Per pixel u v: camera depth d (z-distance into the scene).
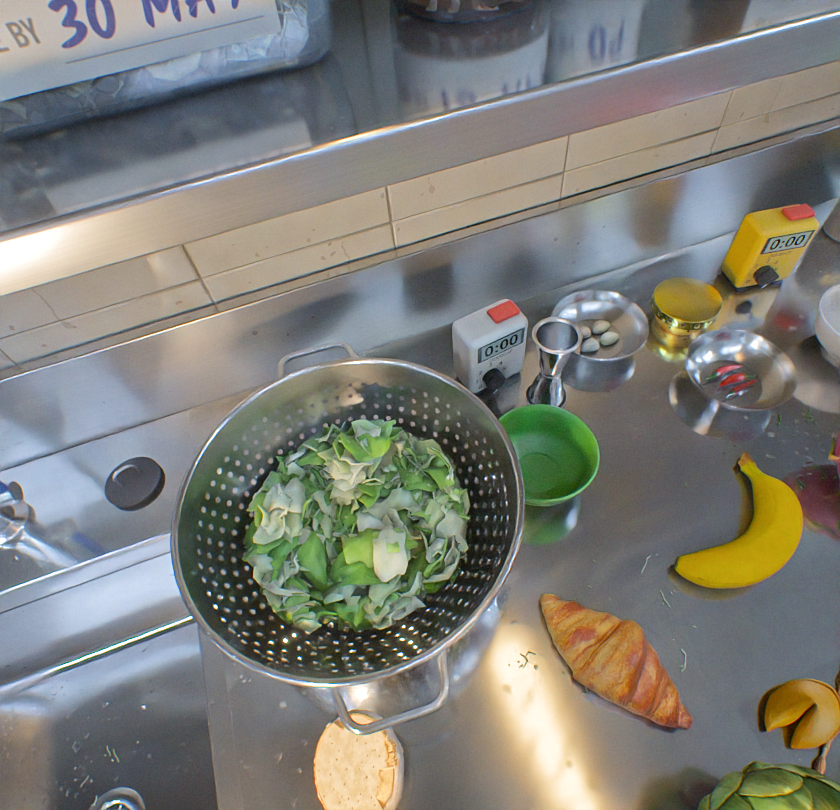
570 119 0.232
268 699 0.451
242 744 0.434
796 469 0.531
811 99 0.633
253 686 0.458
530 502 0.494
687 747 0.409
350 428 0.507
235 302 0.557
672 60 0.227
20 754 0.612
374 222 0.556
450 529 0.449
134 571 0.574
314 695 0.451
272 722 0.441
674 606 0.468
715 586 0.457
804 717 0.401
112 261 0.209
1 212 0.196
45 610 0.571
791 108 0.634
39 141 0.225
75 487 0.586
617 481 0.539
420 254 0.583
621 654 0.411
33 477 0.598
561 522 0.520
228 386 0.633
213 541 0.460
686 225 0.697
